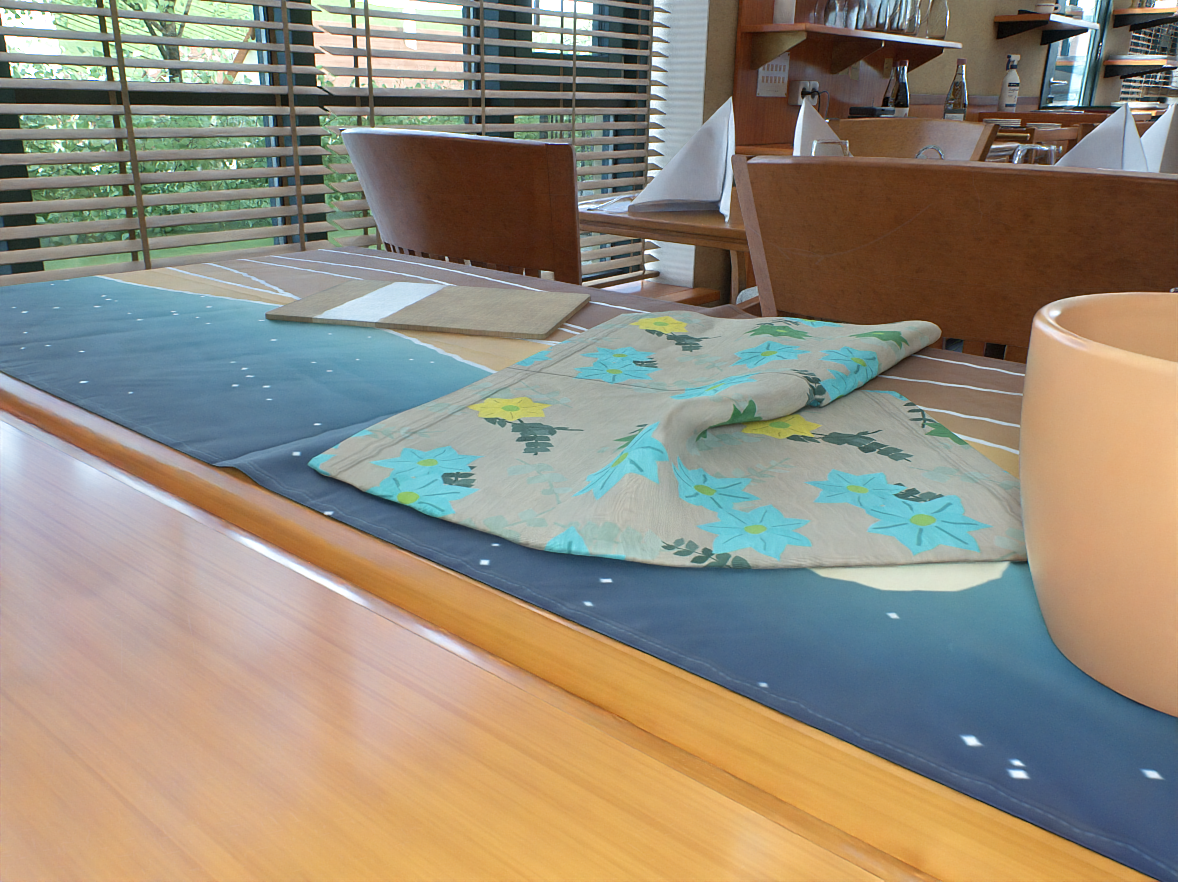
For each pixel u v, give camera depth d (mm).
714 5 3052
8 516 383
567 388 546
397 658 293
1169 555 247
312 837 223
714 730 268
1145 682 269
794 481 421
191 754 250
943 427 494
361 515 388
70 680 280
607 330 676
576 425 486
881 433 483
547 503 392
